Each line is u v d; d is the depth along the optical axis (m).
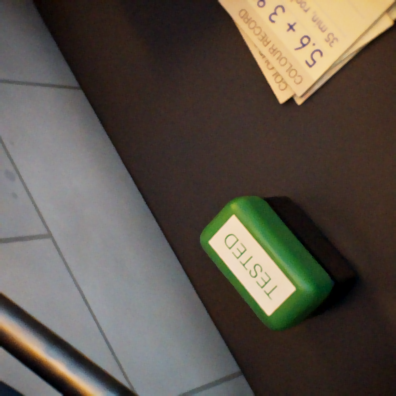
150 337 0.503
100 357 0.463
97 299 0.488
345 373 0.519
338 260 0.504
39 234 0.483
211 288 0.560
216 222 0.481
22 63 0.565
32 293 0.453
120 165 0.582
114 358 0.471
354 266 0.514
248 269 0.471
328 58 0.511
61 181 0.525
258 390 0.546
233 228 0.475
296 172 0.529
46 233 0.488
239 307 0.551
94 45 0.596
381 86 0.502
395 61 0.497
